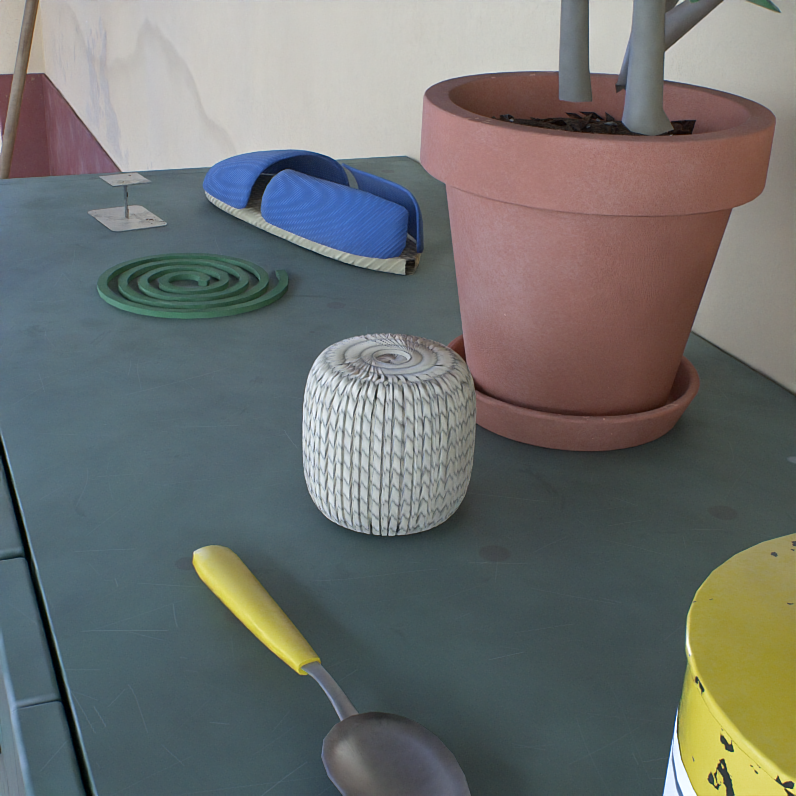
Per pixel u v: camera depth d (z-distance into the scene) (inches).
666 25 25.22
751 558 10.94
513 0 37.33
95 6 105.05
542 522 21.86
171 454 23.64
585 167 21.11
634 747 16.54
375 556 20.62
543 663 18.14
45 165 144.75
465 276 24.41
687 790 9.79
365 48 48.98
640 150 20.93
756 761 8.66
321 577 19.98
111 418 24.95
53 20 129.71
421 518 20.81
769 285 27.97
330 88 53.33
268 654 18.07
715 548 21.29
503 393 24.75
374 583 19.88
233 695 17.19
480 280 23.89
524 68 37.23
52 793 15.46
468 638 18.63
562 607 19.47
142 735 16.37
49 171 145.21
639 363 23.88
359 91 50.18
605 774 16.04
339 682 17.54
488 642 18.55
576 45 23.48
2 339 28.46
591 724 16.93
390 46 46.60
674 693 17.62
